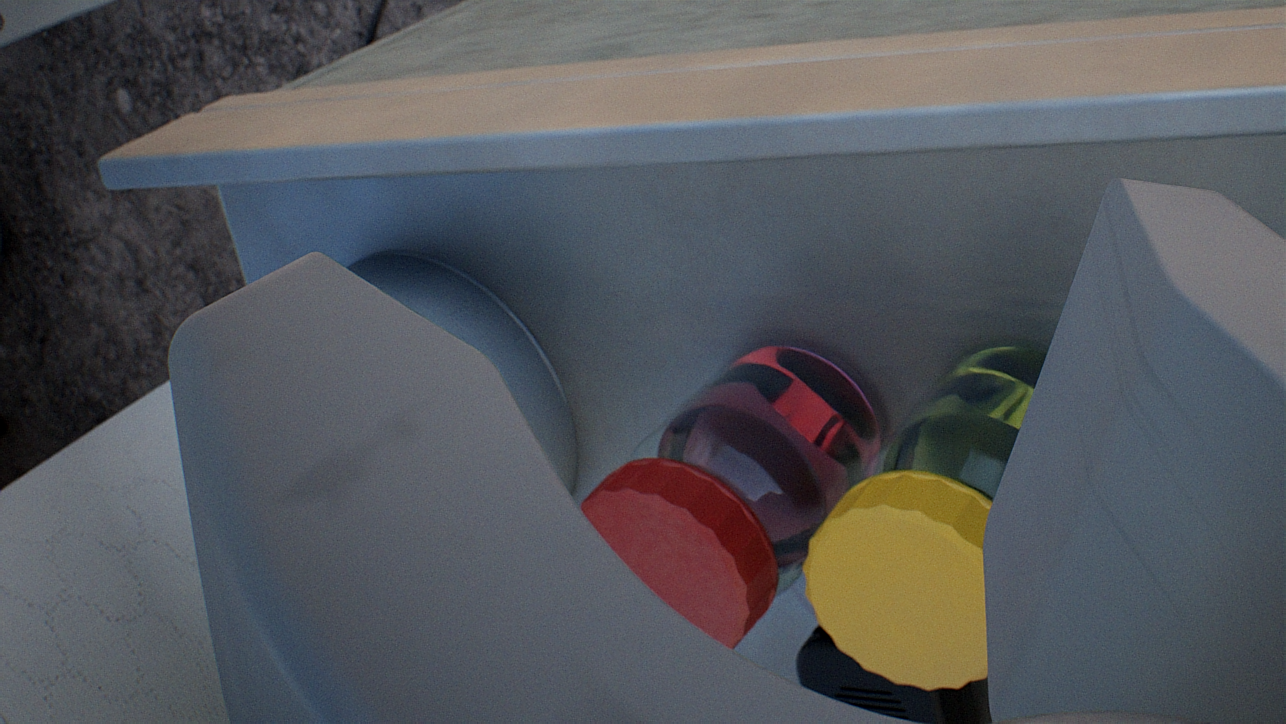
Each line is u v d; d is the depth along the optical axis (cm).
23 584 35.1
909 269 45.7
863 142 39.1
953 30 46.5
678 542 40.3
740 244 47.6
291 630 10.1
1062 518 17.8
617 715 9.9
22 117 181.2
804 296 47.4
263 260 56.1
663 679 10.2
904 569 37.8
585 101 44.8
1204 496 15.3
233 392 12.3
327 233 54.3
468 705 9.7
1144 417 16.0
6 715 32.3
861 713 10.3
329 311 13.3
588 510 41.2
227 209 56.0
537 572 10.8
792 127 39.7
